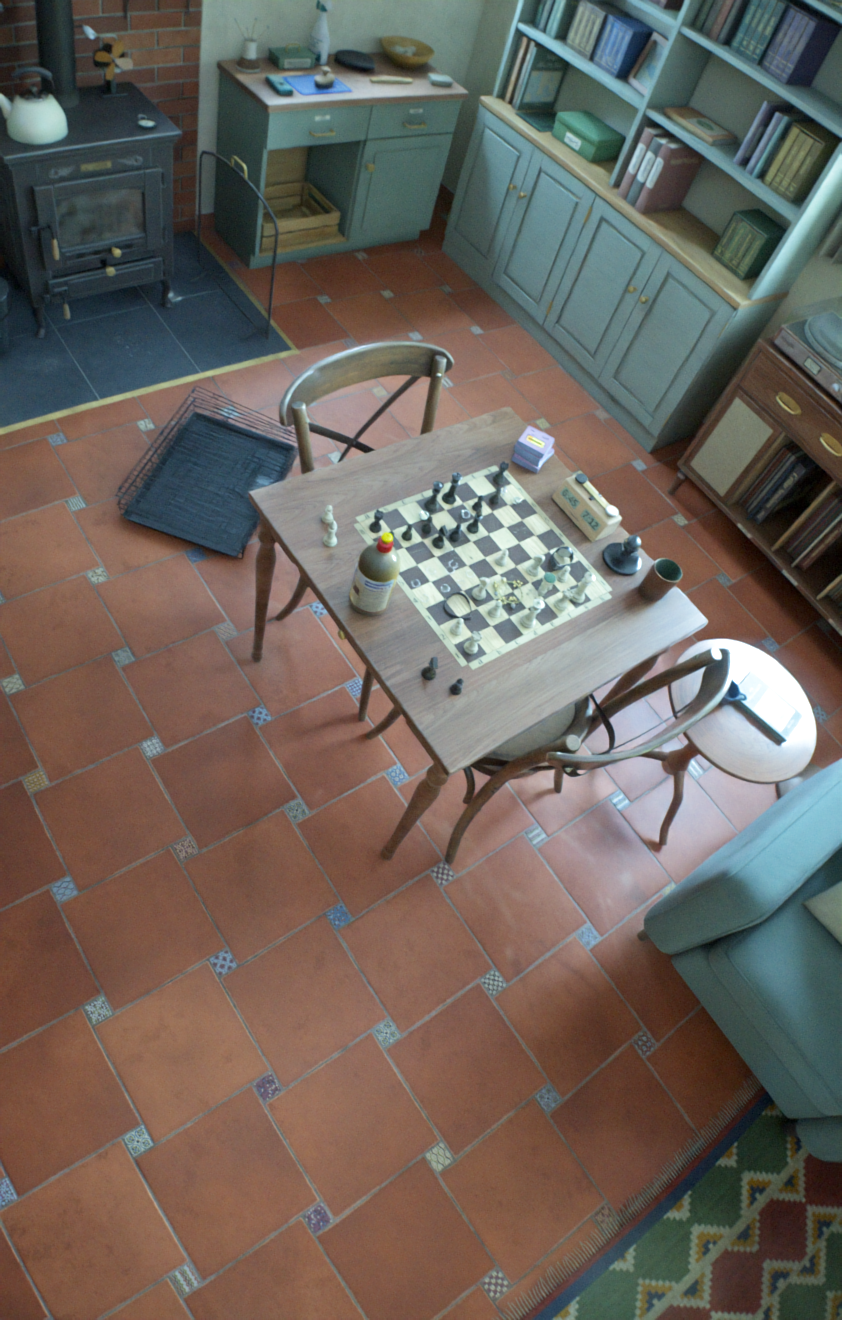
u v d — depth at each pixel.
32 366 2.857
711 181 2.878
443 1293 1.647
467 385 3.329
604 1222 1.791
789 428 2.645
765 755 1.935
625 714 2.600
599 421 3.393
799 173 2.434
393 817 2.236
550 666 1.711
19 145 2.338
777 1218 1.857
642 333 3.101
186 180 3.283
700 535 3.145
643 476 3.262
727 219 2.898
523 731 1.615
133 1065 1.770
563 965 2.115
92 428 2.762
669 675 1.765
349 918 2.062
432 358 2.019
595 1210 1.803
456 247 3.769
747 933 1.831
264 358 3.142
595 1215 1.796
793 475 2.786
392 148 3.262
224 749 2.235
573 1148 1.872
